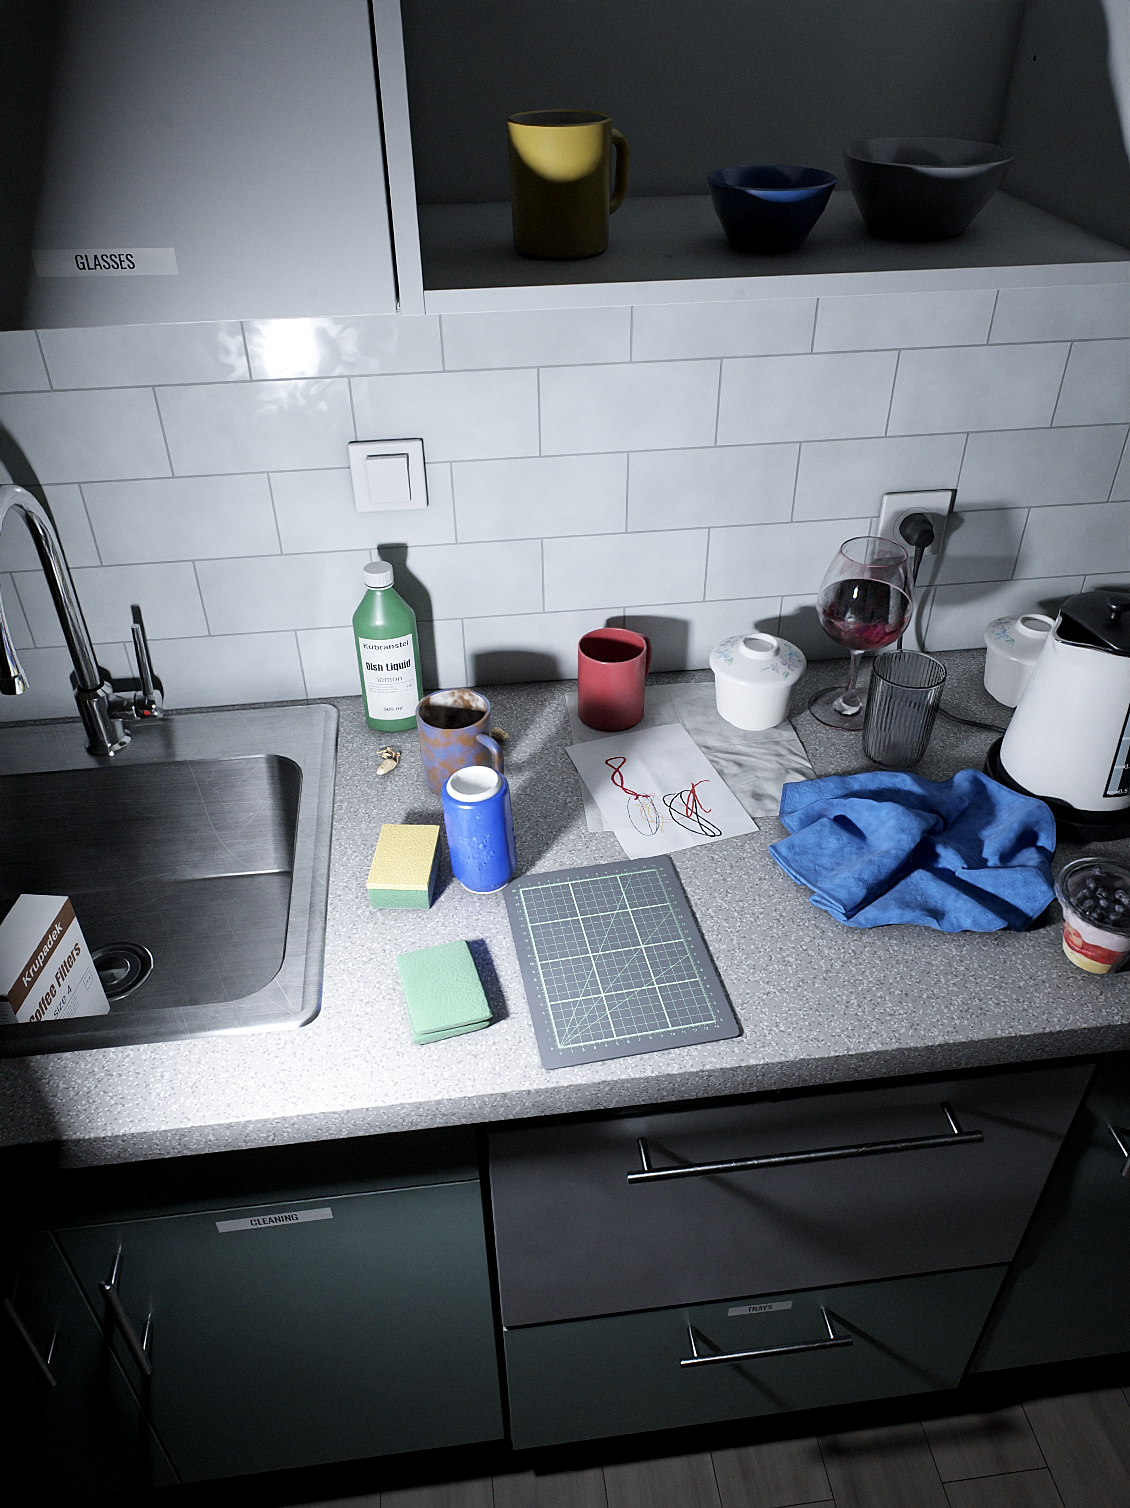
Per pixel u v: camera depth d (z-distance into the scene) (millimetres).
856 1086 1065
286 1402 1301
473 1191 1097
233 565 1296
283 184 783
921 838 1152
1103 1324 1449
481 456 1256
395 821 1227
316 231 804
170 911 1358
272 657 1374
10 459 1193
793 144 1085
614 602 1388
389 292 834
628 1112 1044
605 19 1005
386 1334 1238
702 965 1053
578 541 1333
